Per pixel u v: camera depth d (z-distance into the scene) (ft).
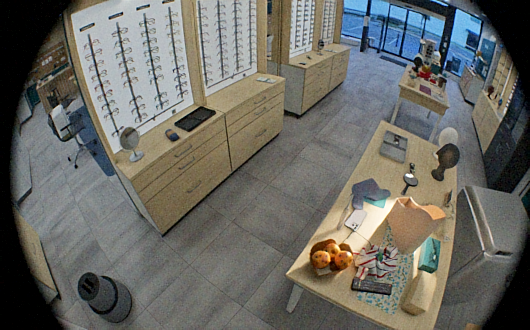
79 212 6.931
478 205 3.694
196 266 6.020
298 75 9.941
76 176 8.350
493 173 7.651
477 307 4.314
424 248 3.125
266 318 5.037
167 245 6.430
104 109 4.460
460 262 3.814
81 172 8.555
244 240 6.726
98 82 3.999
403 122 11.898
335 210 3.955
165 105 6.103
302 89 10.284
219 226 7.048
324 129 10.932
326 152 9.698
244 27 7.155
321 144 10.083
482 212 3.493
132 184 4.782
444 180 4.488
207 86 7.171
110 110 4.483
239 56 7.718
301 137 10.413
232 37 6.967
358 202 4.066
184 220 7.140
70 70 14.486
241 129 7.628
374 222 3.753
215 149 6.930
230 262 6.186
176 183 6.061
